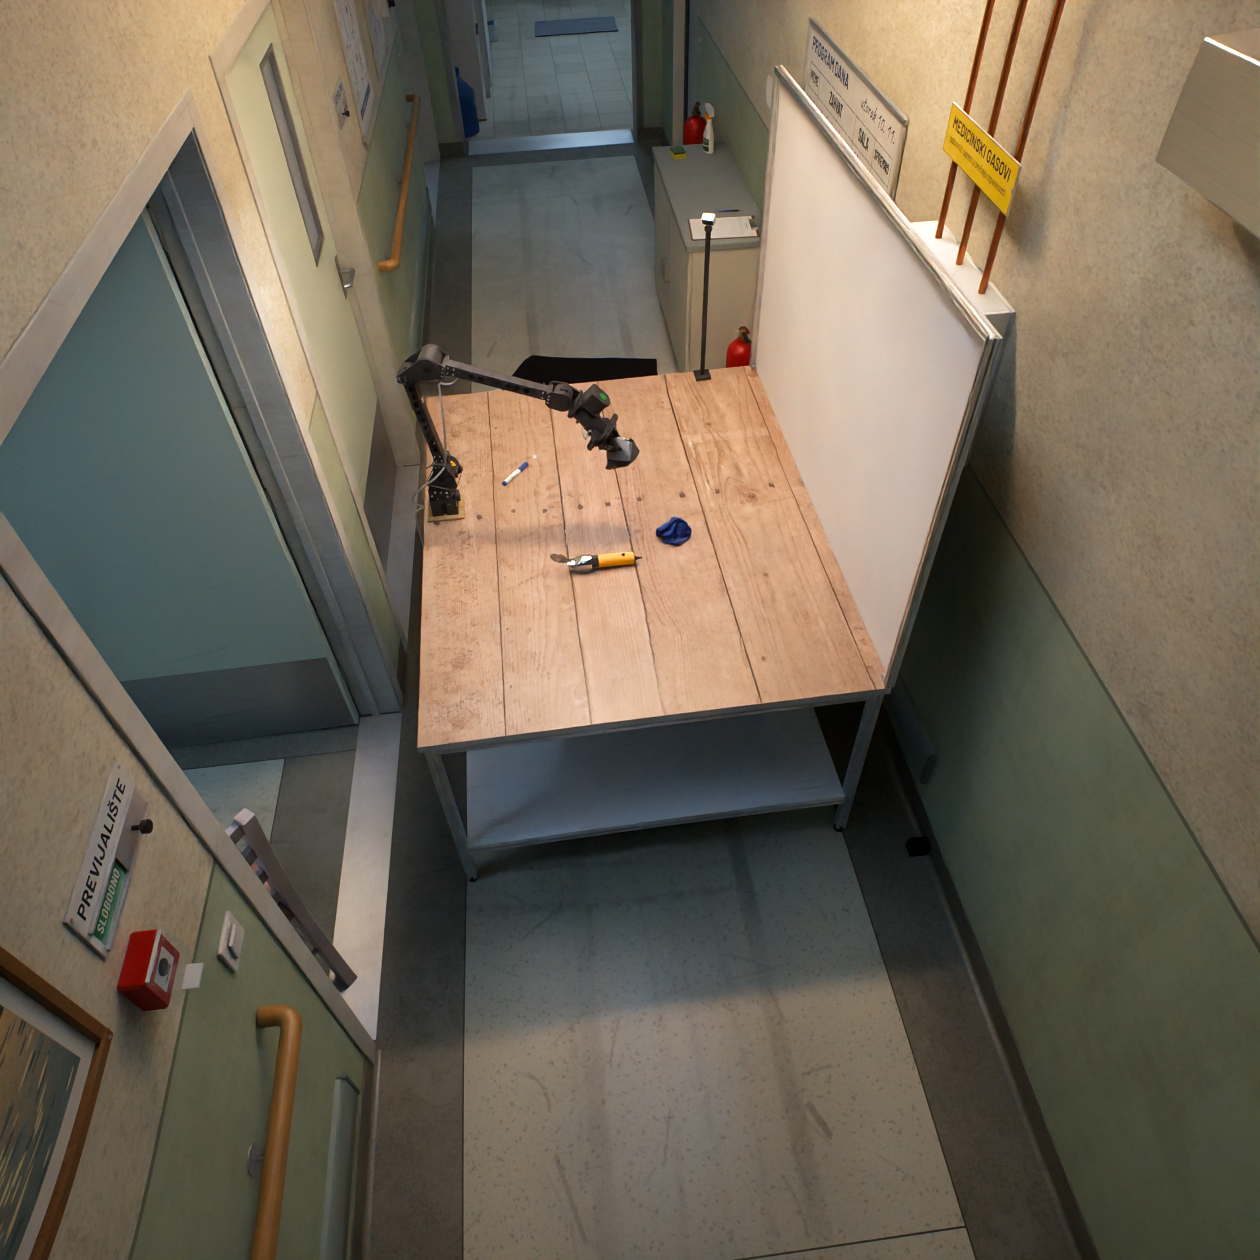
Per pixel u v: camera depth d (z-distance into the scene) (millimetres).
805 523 2921
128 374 2261
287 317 2506
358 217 3617
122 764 1379
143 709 3177
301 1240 1891
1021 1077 2466
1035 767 2215
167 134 1770
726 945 2792
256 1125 1729
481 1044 2617
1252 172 1230
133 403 2320
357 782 3229
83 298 1385
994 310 2090
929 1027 2616
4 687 1113
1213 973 1632
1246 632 1467
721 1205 2332
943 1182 2352
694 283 4260
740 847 3013
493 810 2872
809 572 2766
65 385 2258
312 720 3345
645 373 4977
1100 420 1805
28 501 2491
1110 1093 2022
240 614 2908
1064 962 2175
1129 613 1777
